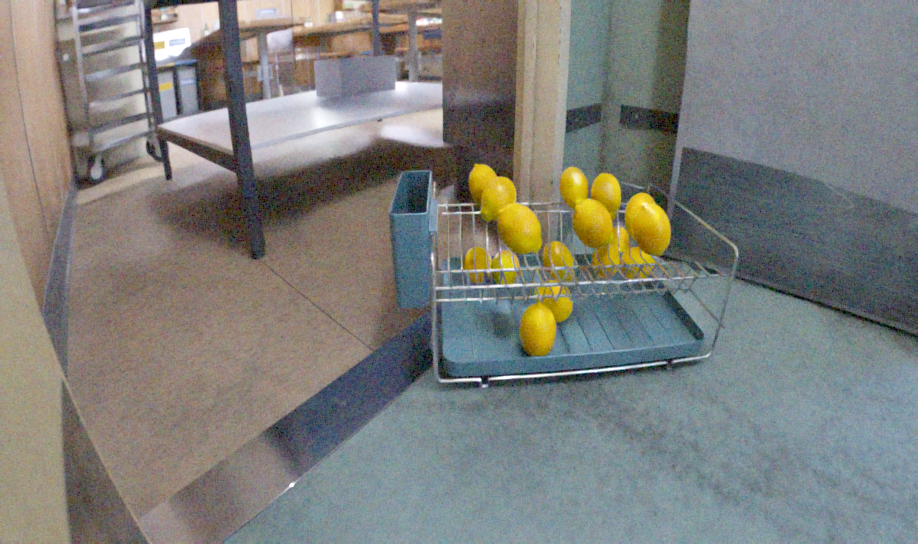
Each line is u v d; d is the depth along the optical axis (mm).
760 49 652
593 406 528
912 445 356
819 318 668
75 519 119
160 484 383
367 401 534
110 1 1638
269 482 411
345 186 1395
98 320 652
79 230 1098
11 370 105
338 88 1731
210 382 546
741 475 404
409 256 547
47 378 154
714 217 810
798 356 577
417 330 676
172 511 354
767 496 371
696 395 530
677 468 429
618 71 999
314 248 958
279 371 581
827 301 691
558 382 572
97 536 138
